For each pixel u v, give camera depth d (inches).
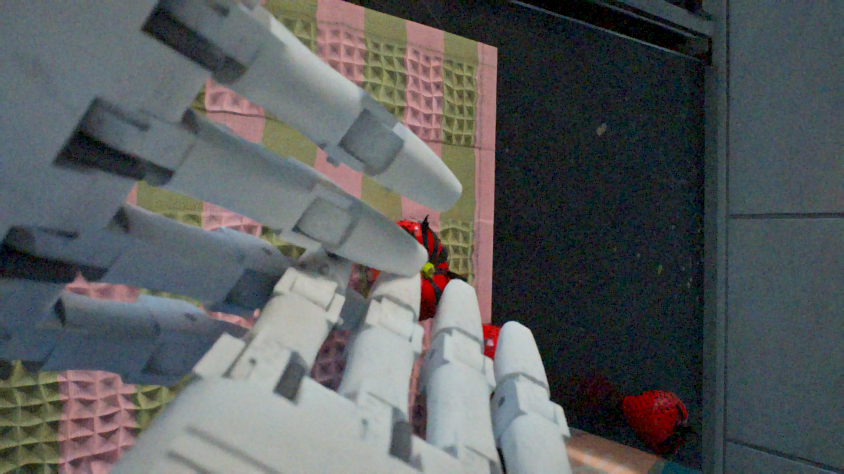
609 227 12.69
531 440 4.67
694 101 14.85
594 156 12.29
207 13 3.03
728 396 15.25
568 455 10.06
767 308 14.38
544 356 11.46
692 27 13.48
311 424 2.85
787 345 14.04
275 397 2.91
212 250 4.23
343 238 5.09
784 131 13.92
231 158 3.78
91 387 6.49
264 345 3.65
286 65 3.60
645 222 13.57
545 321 11.45
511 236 10.79
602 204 12.51
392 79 8.91
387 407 3.83
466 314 6.04
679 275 14.59
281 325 3.99
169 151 3.41
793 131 13.76
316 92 3.90
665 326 14.24
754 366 14.69
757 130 14.42
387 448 3.42
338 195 4.71
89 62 2.54
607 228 12.64
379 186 8.82
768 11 14.09
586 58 12.05
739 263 14.89
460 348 5.36
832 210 13.17
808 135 13.51
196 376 2.97
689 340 14.99
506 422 5.06
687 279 14.84
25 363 3.81
